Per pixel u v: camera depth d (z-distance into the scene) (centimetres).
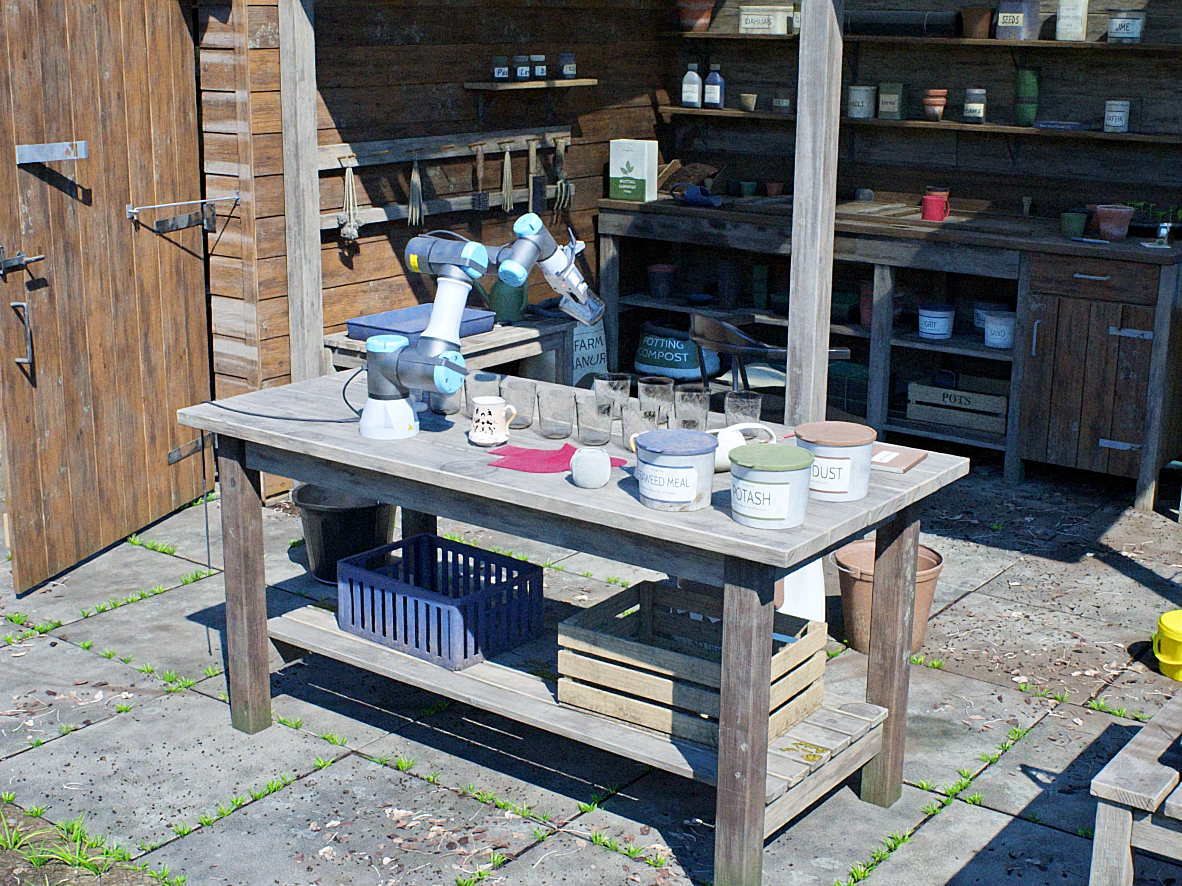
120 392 509.4
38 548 474.3
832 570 502.0
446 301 340.5
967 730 391.0
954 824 345.7
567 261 371.0
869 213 621.6
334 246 568.0
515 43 628.8
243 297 546.0
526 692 351.7
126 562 503.0
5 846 330.8
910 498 314.7
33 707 397.9
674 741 328.8
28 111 452.0
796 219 427.8
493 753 376.6
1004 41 604.0
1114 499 577.6
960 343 609.9
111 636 443.8
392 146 579.7
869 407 623.3
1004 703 406.3
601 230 681.1
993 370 654.9
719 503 303.5
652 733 332.4
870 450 305.5
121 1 490.9
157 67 513.4
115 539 513.6
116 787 357.3
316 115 537.1
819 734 332.5
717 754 323.2
